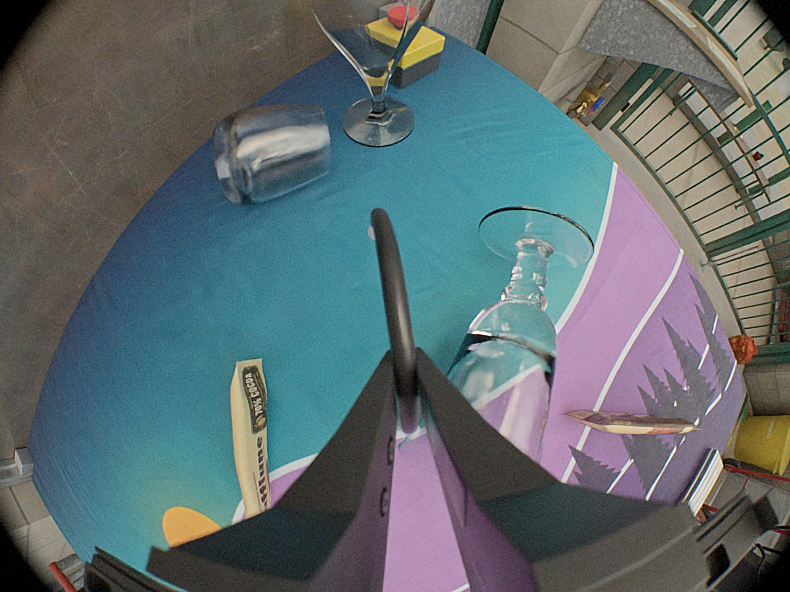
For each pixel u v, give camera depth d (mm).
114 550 173
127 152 193
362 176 277
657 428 193
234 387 182
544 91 733
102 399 220
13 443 136
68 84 83
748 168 1735
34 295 157
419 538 223
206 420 231
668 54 351
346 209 271
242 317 249
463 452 53
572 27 433
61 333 222
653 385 259
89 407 215
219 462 224
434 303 261
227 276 254
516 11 498
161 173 254
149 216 259
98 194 190
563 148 300
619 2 337
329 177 275
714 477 219
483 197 280
